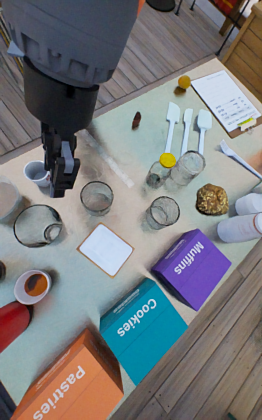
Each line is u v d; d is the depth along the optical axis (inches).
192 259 17.68
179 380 46.27
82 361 13.74
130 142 24.12
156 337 15.13
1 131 56.13
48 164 9.02
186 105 28.00
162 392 44.85
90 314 17.59
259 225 17.48
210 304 53.20
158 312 15.73
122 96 69.24
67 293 17.73
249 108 30.32
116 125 24.47
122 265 18.08
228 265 18.19
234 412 46.56
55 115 7.14
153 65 77.33
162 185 23.18
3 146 54.90
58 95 6.60
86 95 7.04
